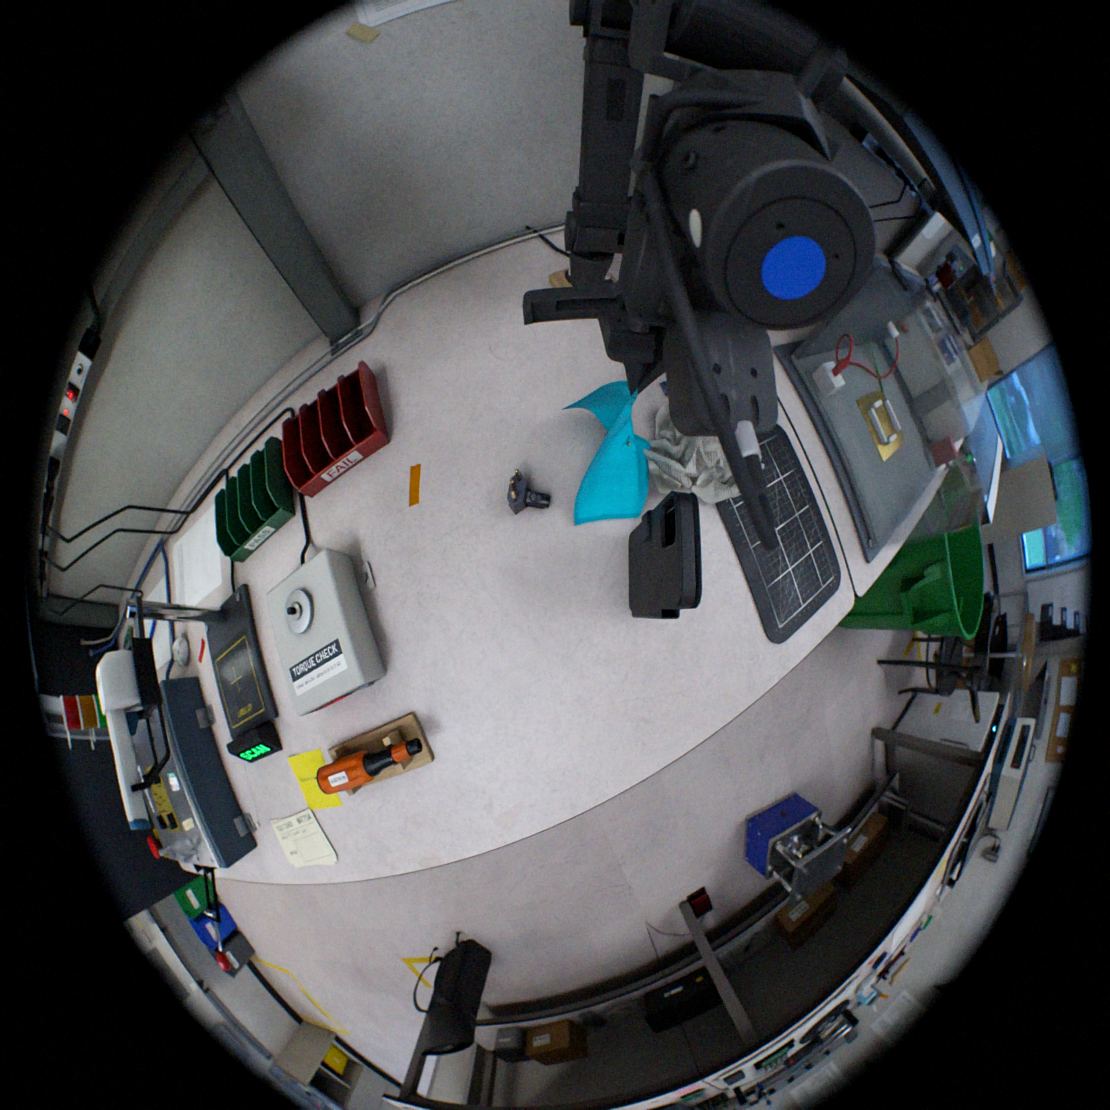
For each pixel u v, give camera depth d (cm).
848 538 37.5
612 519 36.7
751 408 11.7
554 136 26.6
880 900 62.9
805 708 122.3
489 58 11.7
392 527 36.0
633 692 34.7
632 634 35.4
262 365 35.6
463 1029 54.1
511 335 39.2
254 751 29.8
